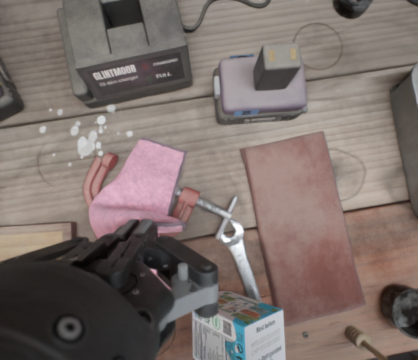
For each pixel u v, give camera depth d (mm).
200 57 370
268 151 347
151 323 95
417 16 384
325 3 382
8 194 345
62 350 58
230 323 244
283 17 379
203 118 361
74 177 349
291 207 342
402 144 352
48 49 366
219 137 359
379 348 336
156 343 96
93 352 64
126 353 73
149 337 89
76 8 292
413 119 325
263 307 275
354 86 371
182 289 123
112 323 75
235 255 337
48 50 366
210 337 266
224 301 295
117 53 288
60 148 352
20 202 344
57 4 373
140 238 168
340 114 366
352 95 369
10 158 350
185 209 324
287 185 344
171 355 330
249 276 335
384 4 384
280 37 376
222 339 252
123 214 248
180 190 329
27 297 66
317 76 372
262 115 332
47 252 149
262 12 379
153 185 324
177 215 327
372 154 361
